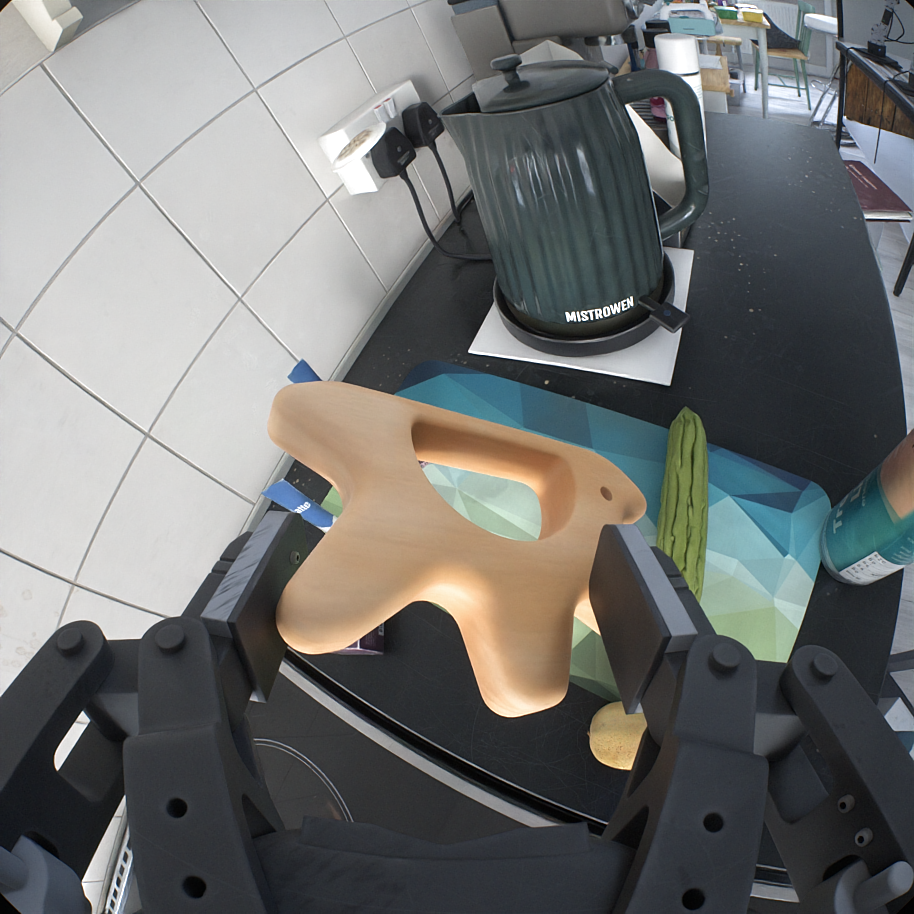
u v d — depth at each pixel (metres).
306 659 0.365
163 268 0.307
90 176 0.220
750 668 0.053
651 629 0.067
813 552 0.259
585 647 0.294
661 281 0.383
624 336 0.382
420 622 0.349
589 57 0.507
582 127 0.245
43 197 0.194
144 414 0.329
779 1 1.743
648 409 0.369
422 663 0.331
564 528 0.112
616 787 0.238
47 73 0.144
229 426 0.412
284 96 0.337
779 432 0.313
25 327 0.216
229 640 0.062
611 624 0.086
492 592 0.090
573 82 0.228
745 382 0.345
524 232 0.323
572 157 0.260
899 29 0.707
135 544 0.340
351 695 0.358
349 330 0.521
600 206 0.289
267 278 0.404
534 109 0.237
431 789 0.264
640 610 0.073
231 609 0.064
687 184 0.330
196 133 0.283
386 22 0.390
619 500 0.131
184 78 0.246
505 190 0.300
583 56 0.488
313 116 0.375
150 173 0.264
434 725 0.303
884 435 0.269
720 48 2.461
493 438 0.121
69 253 0.230
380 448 0.098
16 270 0.196
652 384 0.379
